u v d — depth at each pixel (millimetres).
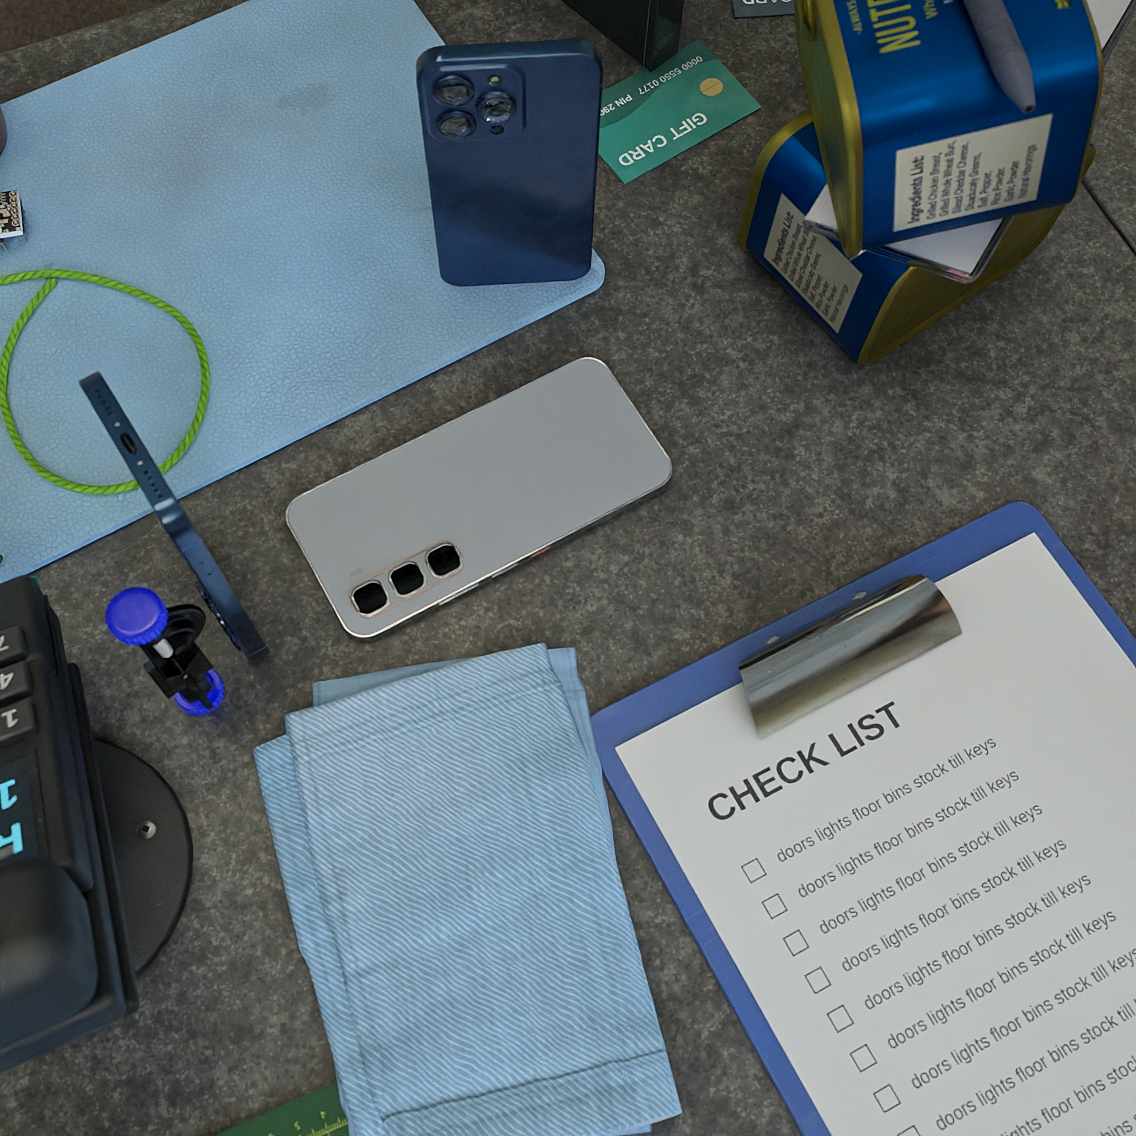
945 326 626
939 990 507
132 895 518
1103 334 624
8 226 624
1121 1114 491
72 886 391
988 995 506
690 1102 495
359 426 605
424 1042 492
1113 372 616
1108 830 530
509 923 510
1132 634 567
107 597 573
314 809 527
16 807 421
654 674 559
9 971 361
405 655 563
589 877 511
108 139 662
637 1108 477
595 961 500
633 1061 484
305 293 627
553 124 529
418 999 499
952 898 520
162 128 665
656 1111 475
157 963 514
